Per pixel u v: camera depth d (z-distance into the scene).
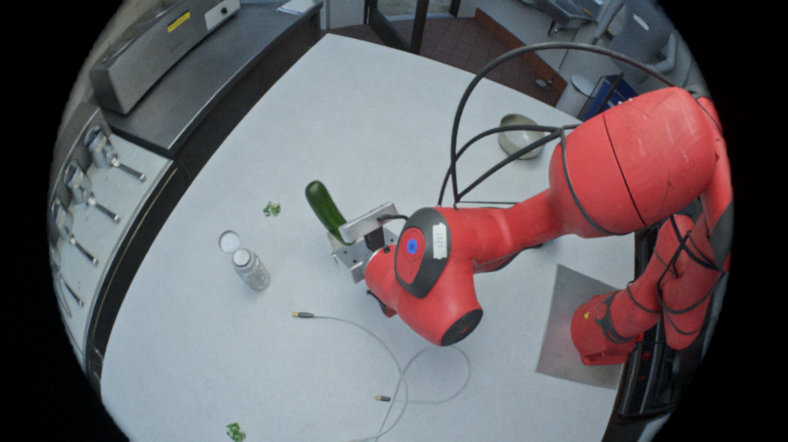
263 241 0.746
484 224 0.433
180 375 0.567
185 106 0.915
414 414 0.593
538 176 0.916
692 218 1.729
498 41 2.812
